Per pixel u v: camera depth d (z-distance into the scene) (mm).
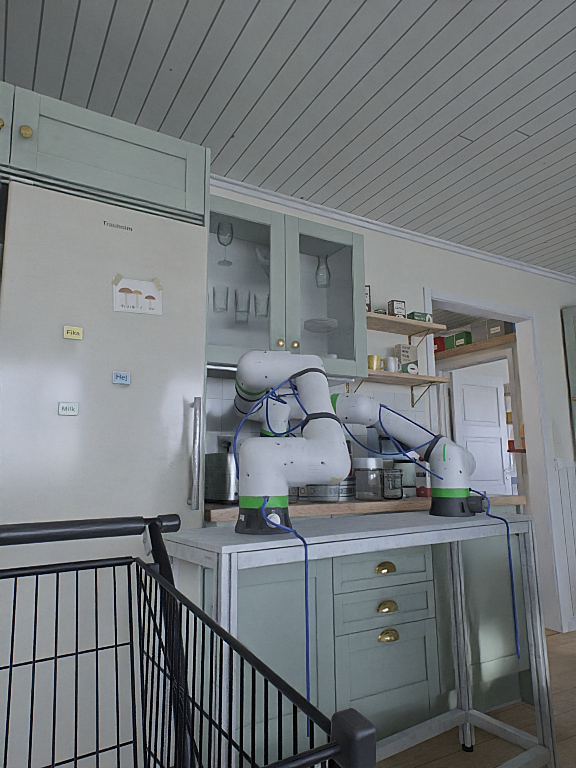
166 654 782
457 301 3338
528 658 2365
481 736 2079
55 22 1712
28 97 1605
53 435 1453
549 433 3617
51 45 1801
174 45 1798
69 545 1433
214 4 1644
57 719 1363
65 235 1549
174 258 1709
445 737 2069
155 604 836
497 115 2164
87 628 1426
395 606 2022
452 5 1657
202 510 1682
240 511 1401
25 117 1591
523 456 4687
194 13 1675
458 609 2038
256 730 1704
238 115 2145
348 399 2081
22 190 1510
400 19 1703
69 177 1629
